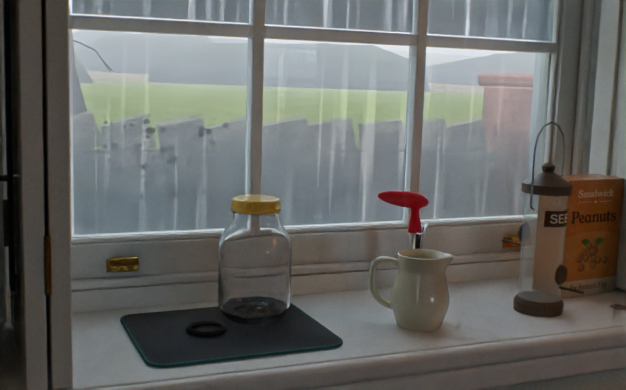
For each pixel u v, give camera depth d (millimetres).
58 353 833
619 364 1135
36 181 800
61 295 826
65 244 820
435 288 1080
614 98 1339
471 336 1077
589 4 1404
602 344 1113
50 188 807
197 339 1019
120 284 1156
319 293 1275
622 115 1321
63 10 787
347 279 1295
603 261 1315
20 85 782
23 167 793
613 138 1346
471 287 1340
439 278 1086
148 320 1093
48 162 803
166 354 960
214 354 965
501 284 1366
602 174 1364
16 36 807
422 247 1248
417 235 1237
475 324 1132
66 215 817
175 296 1188
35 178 799
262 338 1031
